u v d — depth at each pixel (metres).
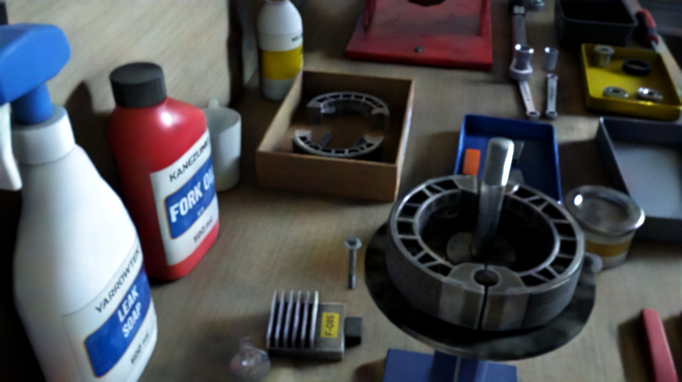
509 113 0.832
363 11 1.099
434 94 0.873
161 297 0.549
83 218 0.389
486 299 0.305
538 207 0.361
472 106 0.846
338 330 0.506
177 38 0.644
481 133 0.783
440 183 0.377
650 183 0.699
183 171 0.520
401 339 0.515
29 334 0.404
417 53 0.953
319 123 0.790
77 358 0.409
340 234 0.623
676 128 0.758
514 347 0.308
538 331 0.317
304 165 0.660
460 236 0.360
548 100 0.853
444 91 0.881
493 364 0.482
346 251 0.603
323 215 0.648
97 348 0.415
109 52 0.514
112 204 0.419
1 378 0.420
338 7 1.155
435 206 0.367
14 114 0.352
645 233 0.616
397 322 0.323
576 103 0.859
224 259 0.591
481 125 0.786
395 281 0.336
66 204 0.380
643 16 1.058
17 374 0.438
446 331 0.316
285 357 0.497
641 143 0.770
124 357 0.446
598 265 0.387
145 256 0.550
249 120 0.807
